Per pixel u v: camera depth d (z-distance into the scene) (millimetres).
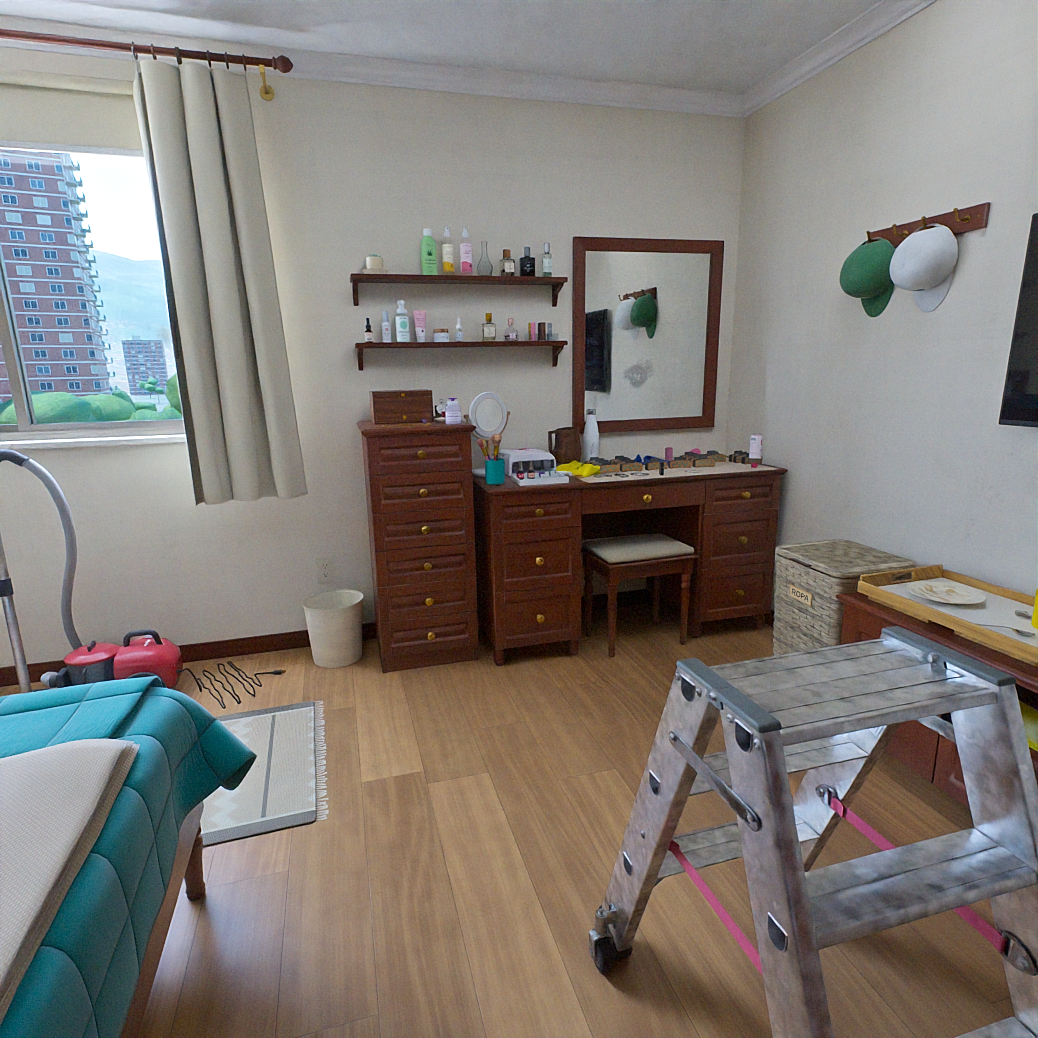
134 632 2443
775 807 808
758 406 3015
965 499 2067
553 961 1368
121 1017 913
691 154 2917
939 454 2142
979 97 1934
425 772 2004
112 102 2307
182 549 2703
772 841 815
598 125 2782
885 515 2369
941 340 2104
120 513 2612
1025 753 919
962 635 1709
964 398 2044
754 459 2928
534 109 2699
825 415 2614
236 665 2759
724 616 2904
